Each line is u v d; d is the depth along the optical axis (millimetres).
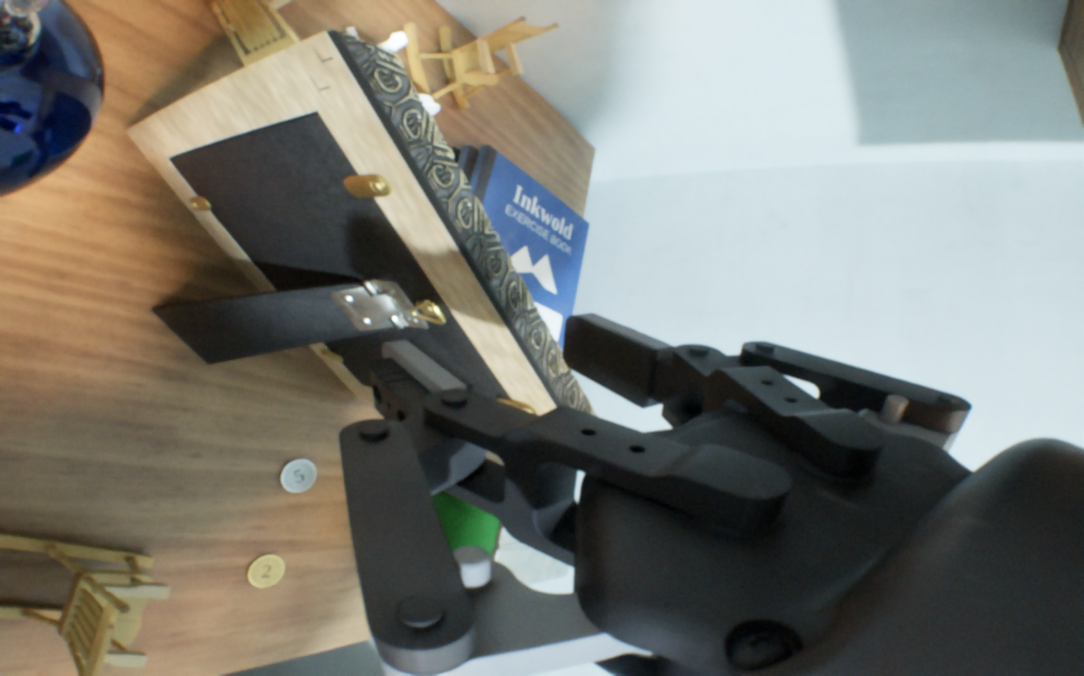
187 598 262
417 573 70
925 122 476
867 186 572
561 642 68
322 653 744
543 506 108
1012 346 473
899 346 524
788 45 406
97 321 226
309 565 331
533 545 111
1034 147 471
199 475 272
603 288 688
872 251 556
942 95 428
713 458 88
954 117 457
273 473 311
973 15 321
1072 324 450
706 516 83
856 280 557
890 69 410
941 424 123
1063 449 61
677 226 664
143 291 244
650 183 695
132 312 240
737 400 122
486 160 410
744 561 75
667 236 667
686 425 115
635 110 547
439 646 59
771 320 589
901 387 132
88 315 223
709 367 139
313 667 745
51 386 210
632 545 79
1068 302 455
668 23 403
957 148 508
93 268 222
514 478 106
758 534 81
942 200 532
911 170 553
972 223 513
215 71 255
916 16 339
